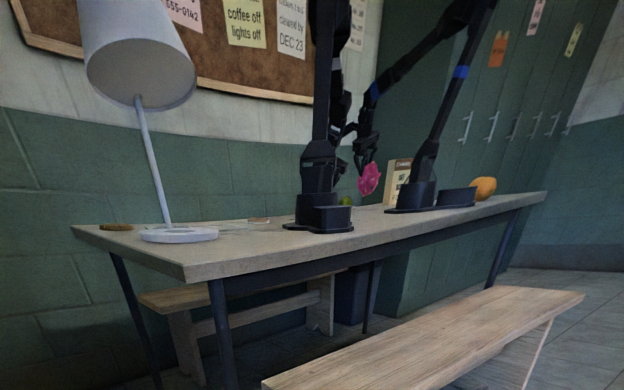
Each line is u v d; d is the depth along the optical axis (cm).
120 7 60.3
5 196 125.8
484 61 194.7
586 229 307.6
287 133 182.1
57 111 127.0
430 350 91.3
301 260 71.8
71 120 129.5
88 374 161.2
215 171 164.6
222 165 165.8
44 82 123.5
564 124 283.9
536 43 218.4
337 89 108.2
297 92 177.2
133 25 60.5
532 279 307.7
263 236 87.3
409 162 166.7
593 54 266.7
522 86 226.8
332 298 208.1
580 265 316.8
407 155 204.2
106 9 60.3
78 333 152.5
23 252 133.0
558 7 218.3
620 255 299.4
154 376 133.3
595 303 243.8
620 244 297.6
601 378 159.9
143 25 61.0
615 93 279.2
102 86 70.1
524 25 204.8
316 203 94.0
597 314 226.3
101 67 65.8
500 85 212.0
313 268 80.8
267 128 174.3
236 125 164.4
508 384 140.5
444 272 259.9
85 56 63.8
